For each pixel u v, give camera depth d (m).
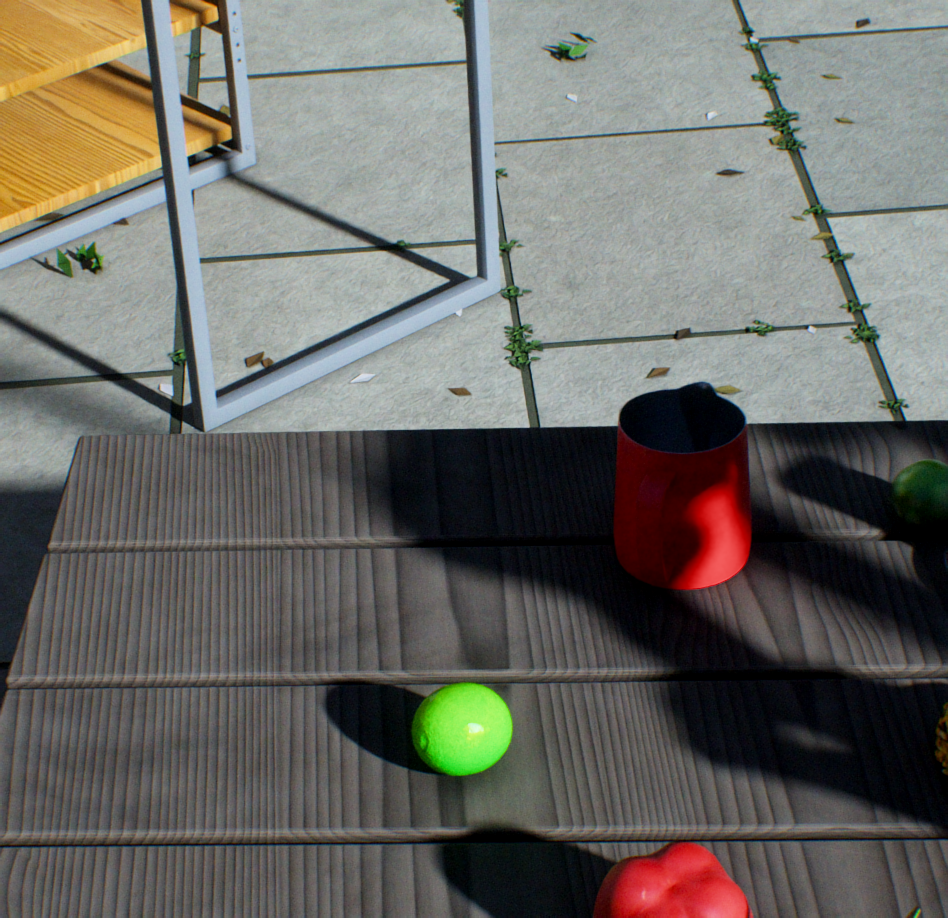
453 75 4.033
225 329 3.402
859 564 1.646
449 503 1.726
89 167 3.680
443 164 3.776
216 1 3.684
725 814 1.452
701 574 1.622
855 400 3.181
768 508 1.703
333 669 1.580
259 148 3.850
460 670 1.574
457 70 4.048
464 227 3.609
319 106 3.962
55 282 3.532
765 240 3.535
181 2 3.687
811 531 1.680
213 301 3.466
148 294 3.491
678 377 3.246
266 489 1.751
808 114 3.857
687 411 1.650
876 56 4.017
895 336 3.305
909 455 1.748
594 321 3.373
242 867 1.434
